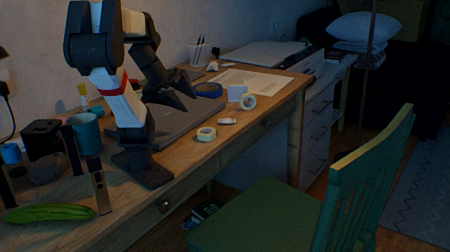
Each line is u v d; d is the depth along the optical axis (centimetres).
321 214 73.8
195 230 117.5
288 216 121.1
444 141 244.6
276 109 138.4
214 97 133.8
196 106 123.2
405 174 214.6
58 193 88.2
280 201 128.0
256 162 193.8
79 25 67.7
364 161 74.8
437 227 176.2
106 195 79.1
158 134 107.1
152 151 103.4
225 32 199.3
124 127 89.2
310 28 254.5
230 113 122.6
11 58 113.6
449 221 179.4
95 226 77.4
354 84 252.6
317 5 288.1
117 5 68.9
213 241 112.9
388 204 192.4
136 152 90.0
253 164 195.7
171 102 99.7
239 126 114.1
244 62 174.3
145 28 89.0
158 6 156.7
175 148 104.2
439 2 288.7
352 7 264.7
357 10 270.9
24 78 118.2
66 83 130.4
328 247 84.6
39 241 74.3
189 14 173.3
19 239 75.1
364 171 76.3
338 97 263.1
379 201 107.3
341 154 233.9
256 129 129.1
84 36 67.5
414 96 234.3
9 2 109.5
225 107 127.0
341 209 77.4
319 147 202.0
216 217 122.4
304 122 175.7
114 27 67.4
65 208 77.6
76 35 67.9
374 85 245.0
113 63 67.8
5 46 111.4
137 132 89.7
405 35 298.4
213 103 124.7
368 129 265.1
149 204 92.4
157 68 97.0
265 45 195.0
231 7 198.5
